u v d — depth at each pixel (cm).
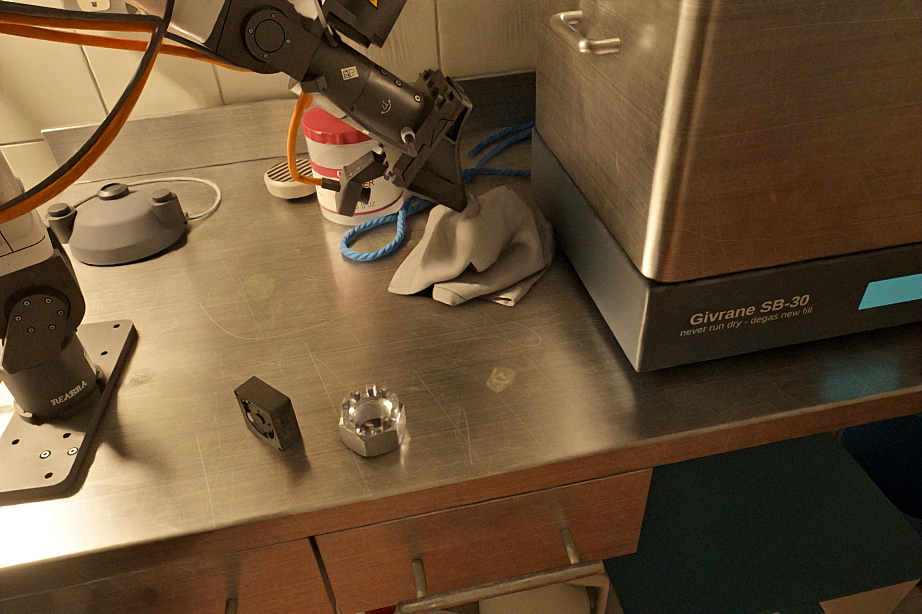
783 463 109.5
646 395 54.4
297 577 53.0
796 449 111.6
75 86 86.2
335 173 74.2
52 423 54.0
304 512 47.7
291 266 72.4
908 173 47.2
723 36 38.2
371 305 66.1
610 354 58.6
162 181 90.6
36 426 53.9
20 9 38.3
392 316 64.5
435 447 51.3
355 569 54.0
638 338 52.9
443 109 56.0
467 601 52.0
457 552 55.4
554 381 56.3
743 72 39.8
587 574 53.2
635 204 49.1
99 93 87.5
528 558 58.2
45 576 46.3
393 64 92.5
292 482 49.5
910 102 43.5
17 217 45.6
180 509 48.1
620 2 46.0
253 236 77.8
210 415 55.3
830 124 43.4
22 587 46.5
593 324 61.9
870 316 56.0
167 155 91.4
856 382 54.3
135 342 63.5
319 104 55.3
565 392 55.2
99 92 87.4
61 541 46.5
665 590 93.6
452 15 90.0
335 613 57.7
